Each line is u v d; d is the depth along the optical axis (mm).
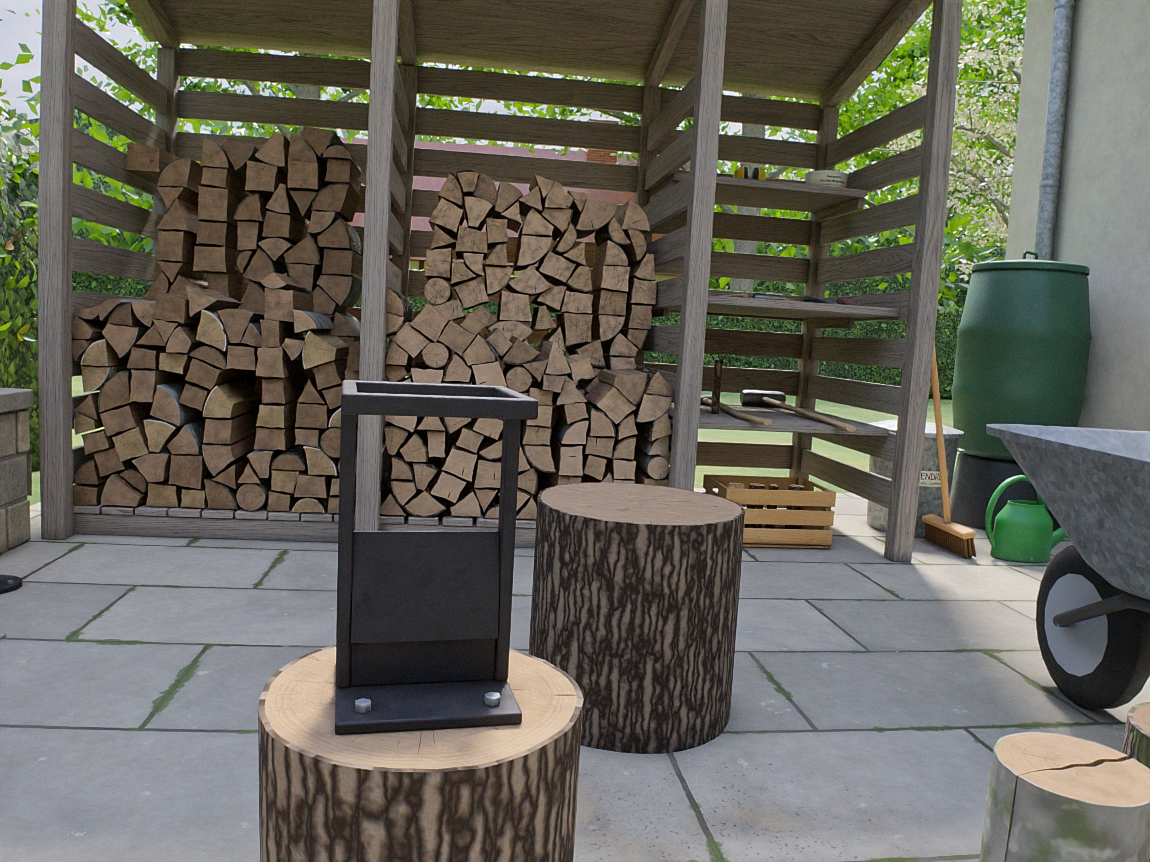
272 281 2601
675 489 1746
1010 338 3359
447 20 3189
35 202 3471
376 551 814
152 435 2603
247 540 2671
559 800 784
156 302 2562
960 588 2583
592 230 3145
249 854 1098
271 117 3363
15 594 2024
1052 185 3740
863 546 3079
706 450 3749
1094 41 3567
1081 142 3644
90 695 1521
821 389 3580
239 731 1431
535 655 1543
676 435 2732
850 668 1884
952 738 1555
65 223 2444
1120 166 3409
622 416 2789
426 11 3135
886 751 1494
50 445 2492
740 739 1516
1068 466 1418
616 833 1203
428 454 2756
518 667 926
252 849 1109
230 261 3031
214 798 1222
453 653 843
